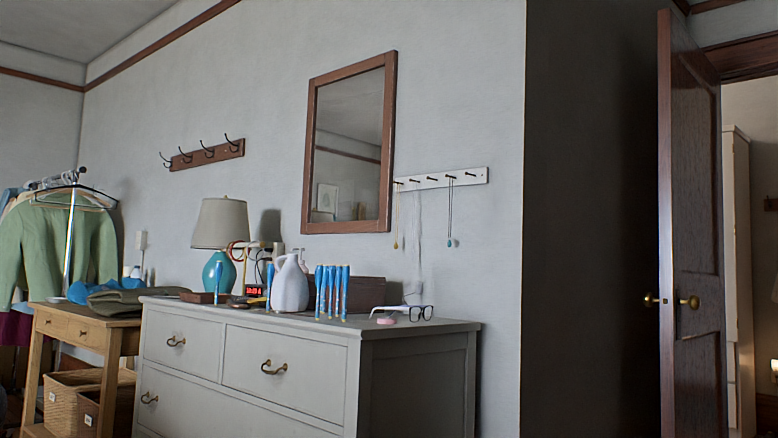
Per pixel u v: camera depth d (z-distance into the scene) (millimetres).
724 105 4057
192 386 1755
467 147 1699
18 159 4144
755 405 3715
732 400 3432
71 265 3317
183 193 3047
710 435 2276
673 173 1964
